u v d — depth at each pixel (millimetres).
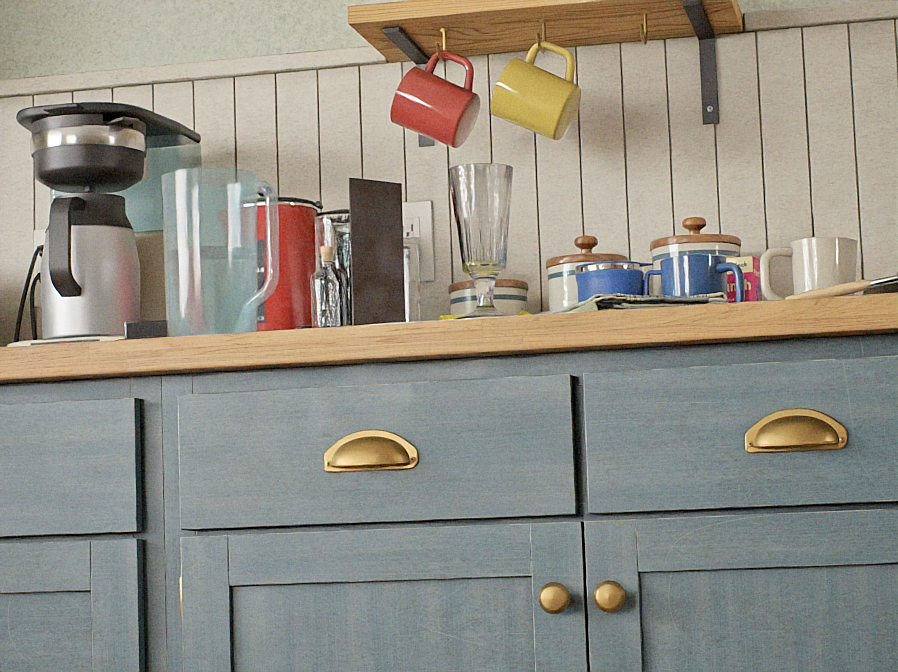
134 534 2441
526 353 2357
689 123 2910
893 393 2247
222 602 2388
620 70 2940
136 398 2444
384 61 3007
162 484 2440
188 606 2396
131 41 3118
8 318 3106
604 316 2300
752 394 2280
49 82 3117
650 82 2928
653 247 2777
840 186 2855
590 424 2316
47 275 2782
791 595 2256
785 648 2252
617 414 2310
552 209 2940
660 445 2296
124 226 2802
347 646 2359
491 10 2756
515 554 2319
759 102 2898
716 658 2267
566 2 2734
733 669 2262
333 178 3016
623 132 2930
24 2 3164
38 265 3098
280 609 2380
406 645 2344
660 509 2289
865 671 2231
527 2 2745
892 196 2838
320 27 3055
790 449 2261
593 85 2946
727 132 2897
